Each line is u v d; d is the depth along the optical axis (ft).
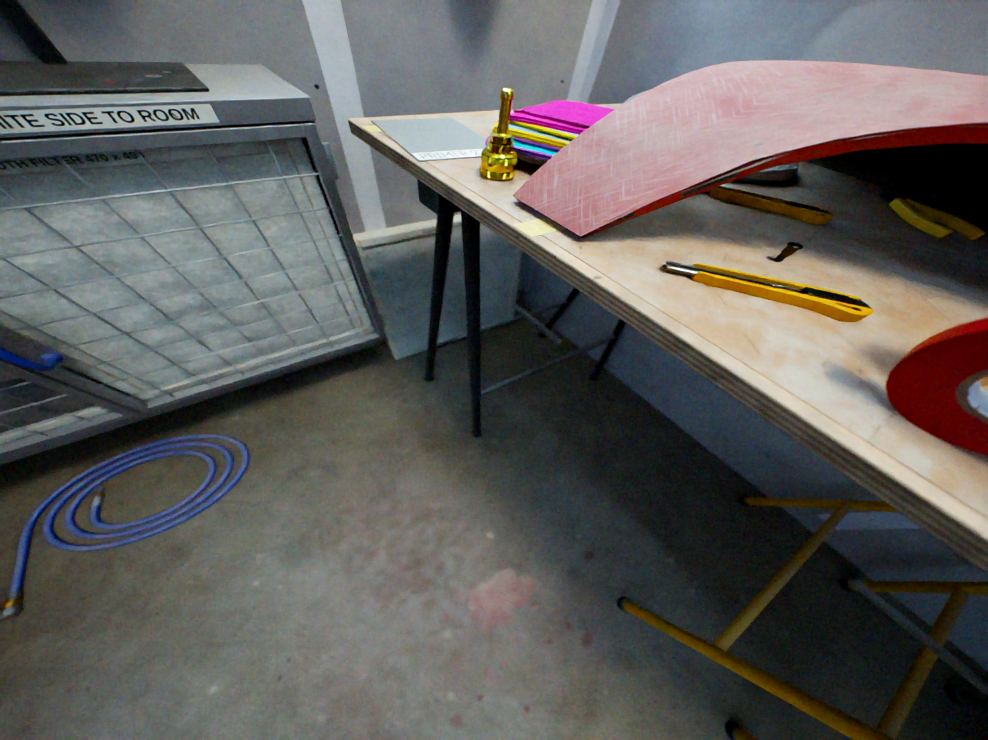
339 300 2.247
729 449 2.981
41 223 1.218
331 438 2.926
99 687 1.864
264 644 2.036
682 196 0.731
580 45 2.062
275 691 1.913
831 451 0.533
